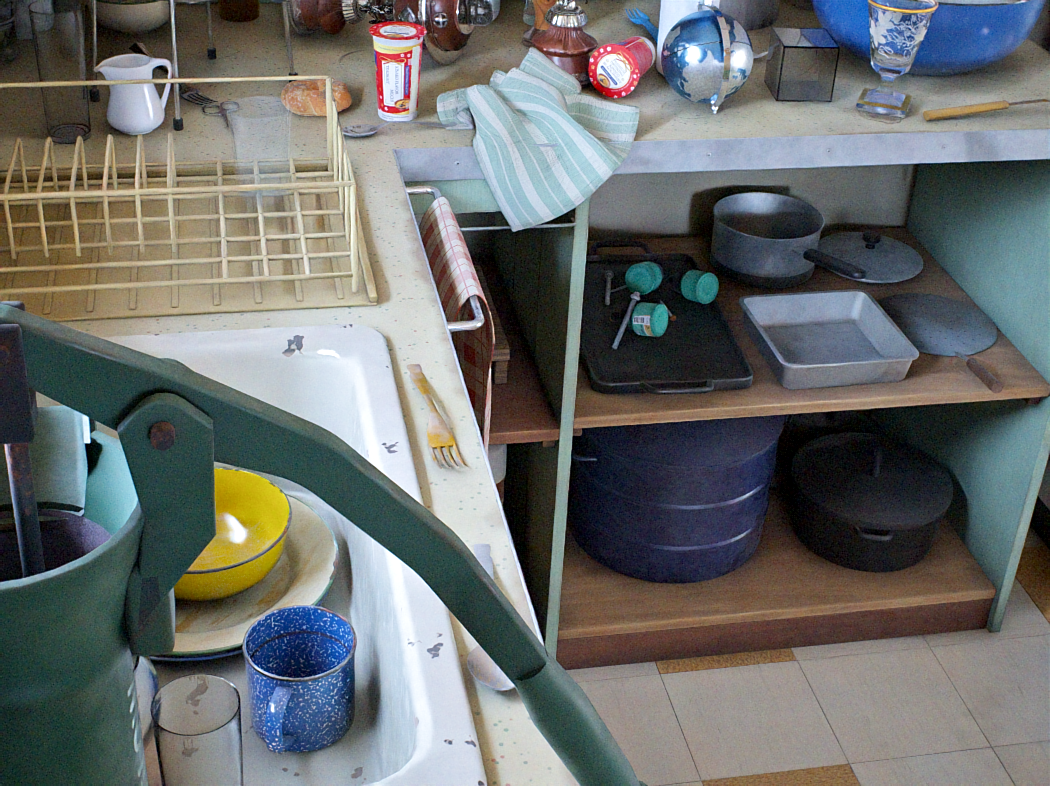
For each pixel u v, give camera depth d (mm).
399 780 942
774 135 1915
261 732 1177
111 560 612
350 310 1476
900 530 2425
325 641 1218
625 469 2338
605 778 774
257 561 1275
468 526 1188
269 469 643
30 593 589
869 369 2209
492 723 1004
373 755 1171
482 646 720
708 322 2344
